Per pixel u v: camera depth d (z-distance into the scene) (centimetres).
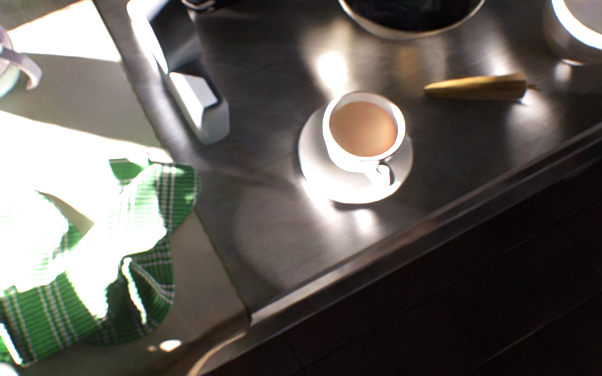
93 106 67.8
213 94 60.3
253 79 69.9
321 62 71.1
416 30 70.9
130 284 56.0
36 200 62.5
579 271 148.8
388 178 57.7
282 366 137.8
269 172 65.1
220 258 60.9
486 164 66.1
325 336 140.9
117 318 57.8
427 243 129.9
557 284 147.3
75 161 65.0
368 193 63.0
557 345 141.3
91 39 71.5
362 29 73.2
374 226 62.9
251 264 60.9
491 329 142.5
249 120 67.7
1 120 66.8
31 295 57.1
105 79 69.3
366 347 140.1
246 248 61.6
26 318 55.8
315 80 70.1
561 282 147.6
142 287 56.0
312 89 69.5
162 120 67.4
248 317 59.4
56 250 60.3
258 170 65.2
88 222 62.2
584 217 154.7
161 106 68.1
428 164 66.0
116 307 57.1
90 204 63.0
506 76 67.5
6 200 62.4
